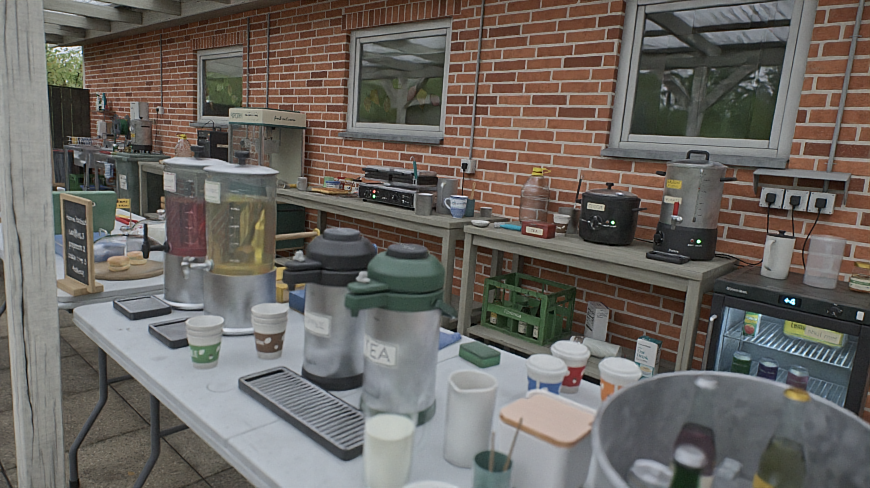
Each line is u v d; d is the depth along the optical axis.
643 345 2.405
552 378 1.106
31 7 1.325
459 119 3.555
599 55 2.887
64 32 6.964
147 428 2.310
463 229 3.065
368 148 4.183
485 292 3.001
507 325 3.034
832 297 1.912
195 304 1.583
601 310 2.768
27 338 1.435
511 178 3.319
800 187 2.332
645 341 2.398
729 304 2.056
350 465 0.895
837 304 1.831
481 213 3.319
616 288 2.925
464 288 2.931
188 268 1.359
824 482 0.776
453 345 1.470
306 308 1.158
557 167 3.102
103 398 1.915
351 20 4.198
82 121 8.434
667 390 0.852
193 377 1.168
